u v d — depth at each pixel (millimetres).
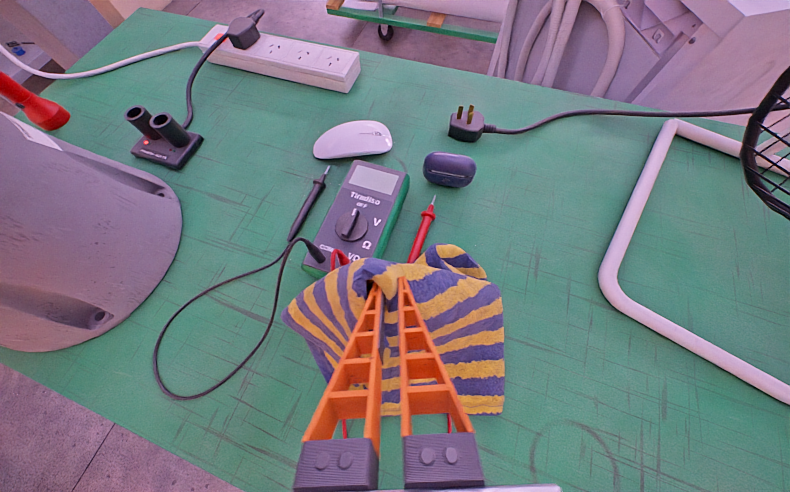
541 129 385
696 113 336
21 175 221
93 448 948
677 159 356
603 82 541
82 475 922
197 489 892
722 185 339
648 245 313
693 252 308
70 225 247
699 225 320
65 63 554
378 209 307
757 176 231
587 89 603
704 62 402
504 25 811
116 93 450
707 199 332
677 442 243
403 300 147
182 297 312
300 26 1827
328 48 426
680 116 347
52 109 412
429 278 188
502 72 889
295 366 279
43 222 232
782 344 269
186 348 291
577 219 329
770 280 293
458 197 348
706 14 383
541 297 296
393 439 252
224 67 464
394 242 328
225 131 408
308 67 410
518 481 237
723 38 371
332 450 87
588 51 583
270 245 333
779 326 275
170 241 326
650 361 268
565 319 286
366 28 1789
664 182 344
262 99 430
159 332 298
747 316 280
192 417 266
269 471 247
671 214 327
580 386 262
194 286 317
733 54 399
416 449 84
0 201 209
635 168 354
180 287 317
